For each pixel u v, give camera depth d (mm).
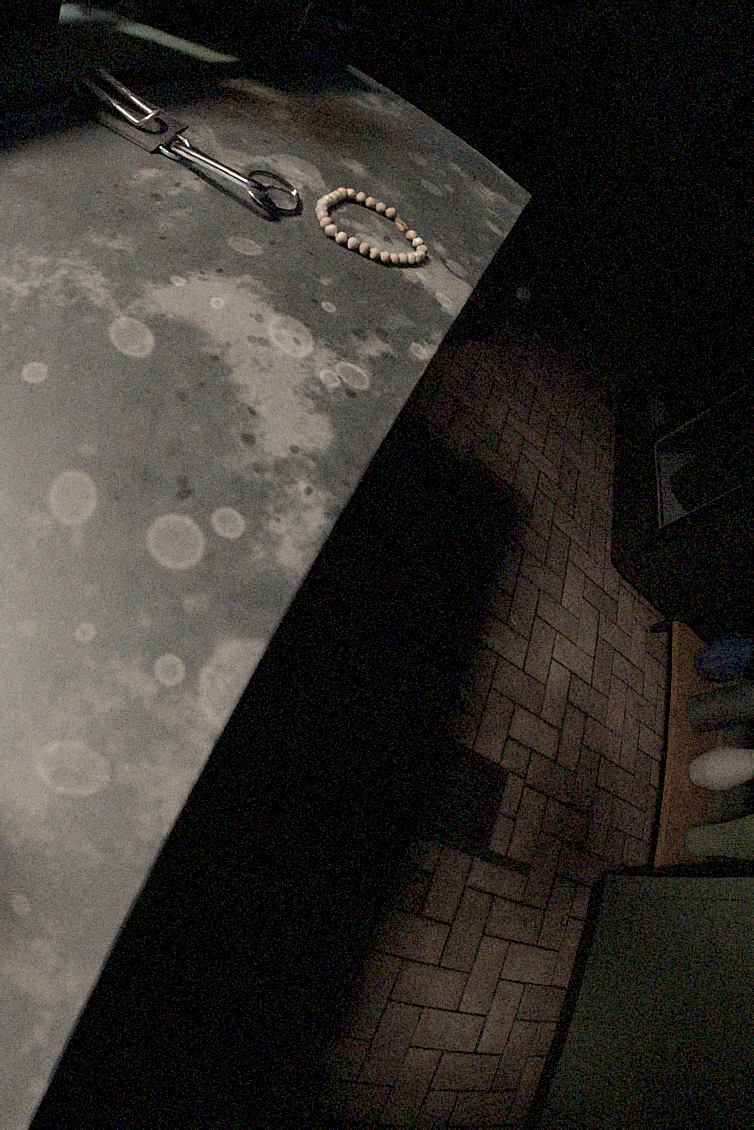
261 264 177
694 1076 591
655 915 947
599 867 1267
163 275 149
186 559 118
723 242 1765
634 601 1889
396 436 1520
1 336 110
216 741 105
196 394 138
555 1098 761
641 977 855
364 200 238
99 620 101
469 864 1072
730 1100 505
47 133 146
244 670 115
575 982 1034
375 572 1276
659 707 1721
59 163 144
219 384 144
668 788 1369
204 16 248
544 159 1613
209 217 173
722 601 1610
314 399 162
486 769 1209
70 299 126
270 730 978
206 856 808
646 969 861
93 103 160
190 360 142
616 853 1323
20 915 68
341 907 887
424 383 1710
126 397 126
